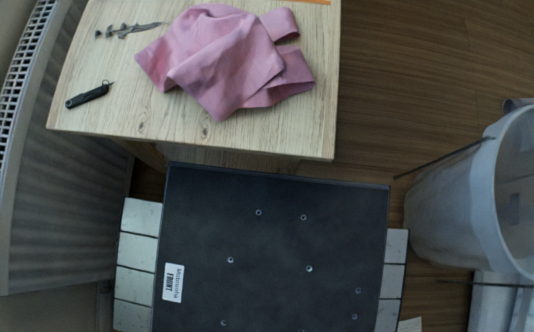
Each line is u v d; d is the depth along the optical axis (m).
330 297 0.600
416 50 1.340
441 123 1.270
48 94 0.583
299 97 0.501
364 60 1.326
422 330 1.098
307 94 0.502
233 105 0.469
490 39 1.366
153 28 0.530
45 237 0.607
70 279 0.706
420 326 1.101
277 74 0.461
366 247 0.620
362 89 1.298
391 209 1.200
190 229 0.628
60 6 0.554
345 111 1.278
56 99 0.505
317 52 0.518
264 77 0.457
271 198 0.640
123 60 0.517
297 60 0.472
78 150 0.732
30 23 0.537
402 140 1.255
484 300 0.974
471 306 1.054
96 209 0.848
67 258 0.704
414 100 1.290
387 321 0.652
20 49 0.524
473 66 1.330
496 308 0.926
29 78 0.511
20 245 0.518
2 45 0.503
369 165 1.235
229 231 0.627
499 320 0.909
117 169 0.962
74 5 0.604
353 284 0.605
